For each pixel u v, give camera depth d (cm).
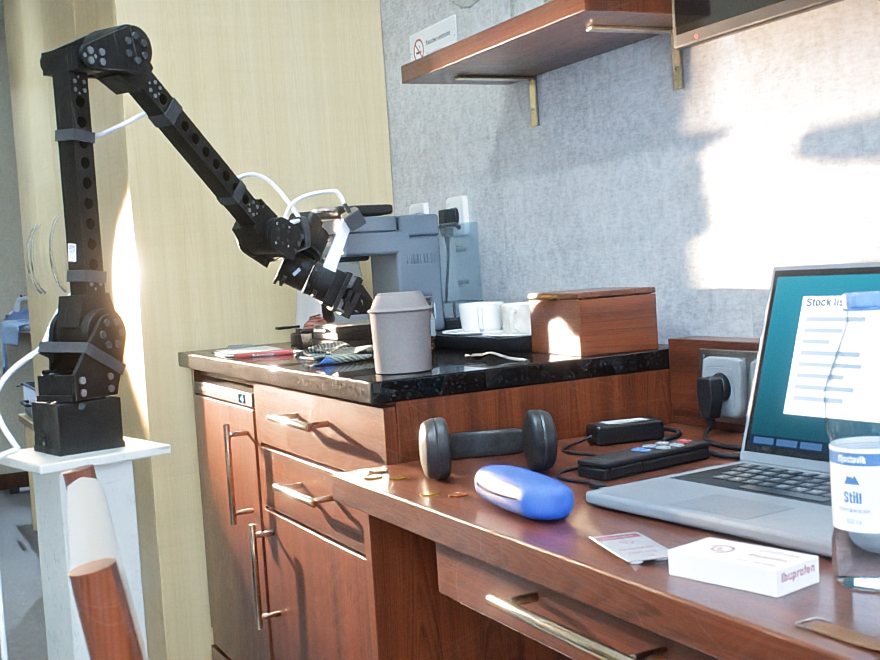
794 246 159.5
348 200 270.0
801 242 158.3
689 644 87.8
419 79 209.3
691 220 178.6
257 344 261.0
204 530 249.8
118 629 67.1
